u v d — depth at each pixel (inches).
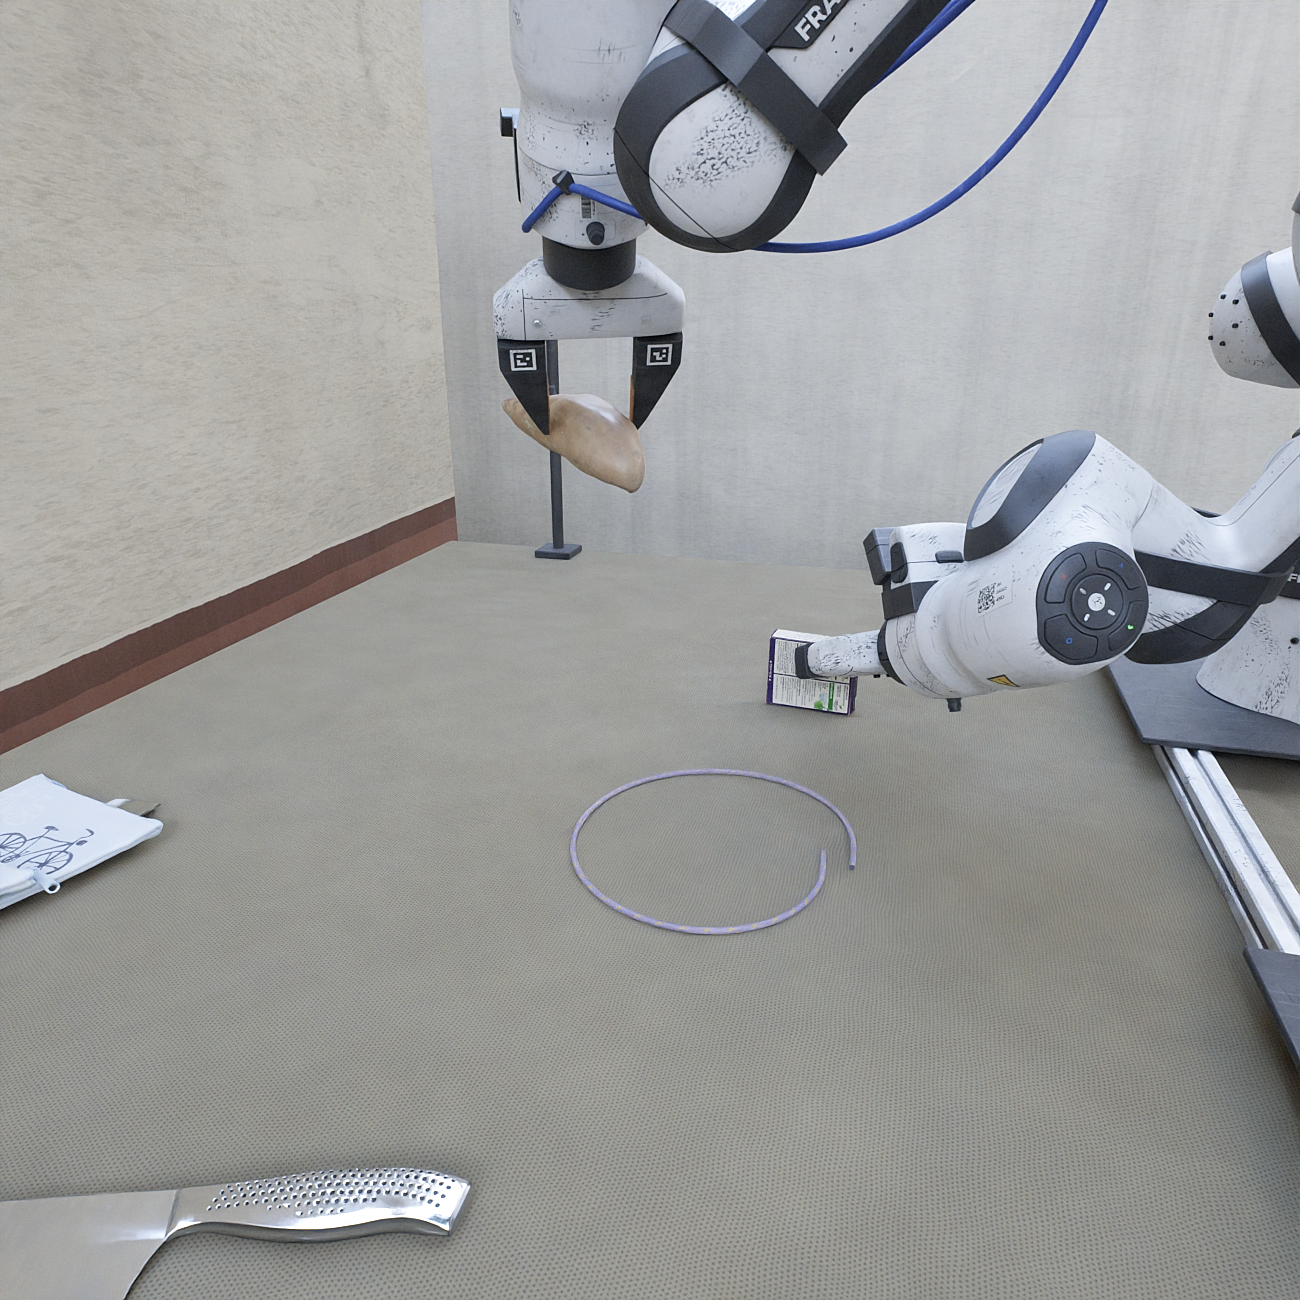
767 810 29.53
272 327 50.21
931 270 106.76
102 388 39.52
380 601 50.59
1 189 34.32
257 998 21.45
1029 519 22.81
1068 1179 17.01
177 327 43.44
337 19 53.68
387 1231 15.84
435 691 38.69
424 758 32.92
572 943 23.33
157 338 42.30
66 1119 18.25
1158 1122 18.21
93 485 39.47
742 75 16.22
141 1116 18.32
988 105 100.21
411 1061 19.66
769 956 22.86
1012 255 104.39
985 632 22.40
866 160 104.59
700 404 117.82
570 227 22.54
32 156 35.44
